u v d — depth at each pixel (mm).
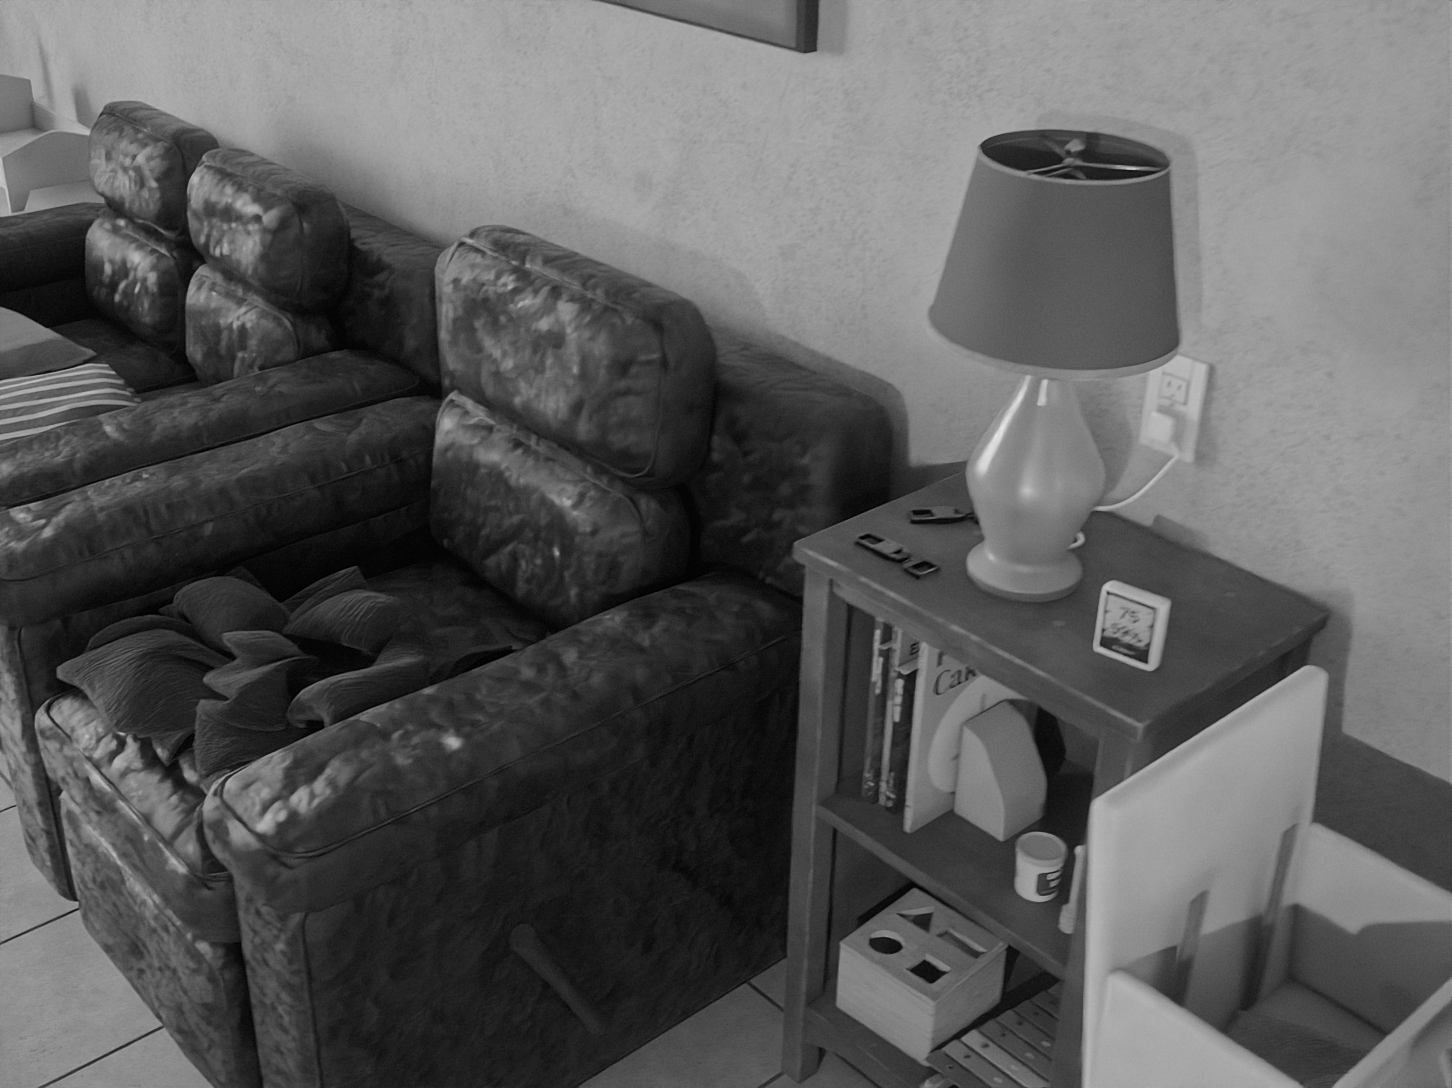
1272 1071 1303
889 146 2072
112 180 3144
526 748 1851
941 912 2177
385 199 3018
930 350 2124
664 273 2481
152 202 3048
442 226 2902
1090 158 1705
